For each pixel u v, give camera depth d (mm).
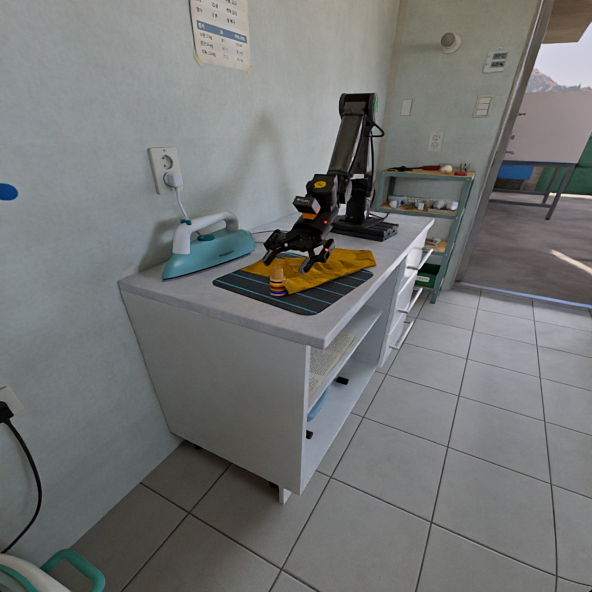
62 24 534
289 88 1101
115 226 723
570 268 2718
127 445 953
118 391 866
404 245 1006
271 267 830
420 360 1620
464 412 1320
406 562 855
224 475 1072
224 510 972
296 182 1325
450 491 1027
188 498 1003
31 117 538
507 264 2788
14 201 553
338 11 1211
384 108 1924
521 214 4475
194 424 979
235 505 985
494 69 1613
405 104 1860
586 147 5366
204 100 822
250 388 737
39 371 673
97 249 703
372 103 791
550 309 2088
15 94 512
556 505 988
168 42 697
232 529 925
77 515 869
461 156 1877
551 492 1025
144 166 738
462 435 1219
